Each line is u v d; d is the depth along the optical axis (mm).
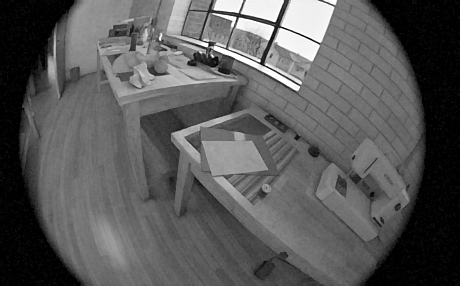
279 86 808
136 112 533
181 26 1384
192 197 1138
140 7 1586
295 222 390
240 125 701
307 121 762
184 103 732
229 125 675
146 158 1268
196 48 1001
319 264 275
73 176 819
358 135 569
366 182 492
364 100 496
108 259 534
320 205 463
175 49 1140
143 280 532
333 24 448
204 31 1258
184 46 1002
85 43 1619
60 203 593
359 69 460
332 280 226
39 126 866
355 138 586
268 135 712
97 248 549
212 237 931
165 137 1258
